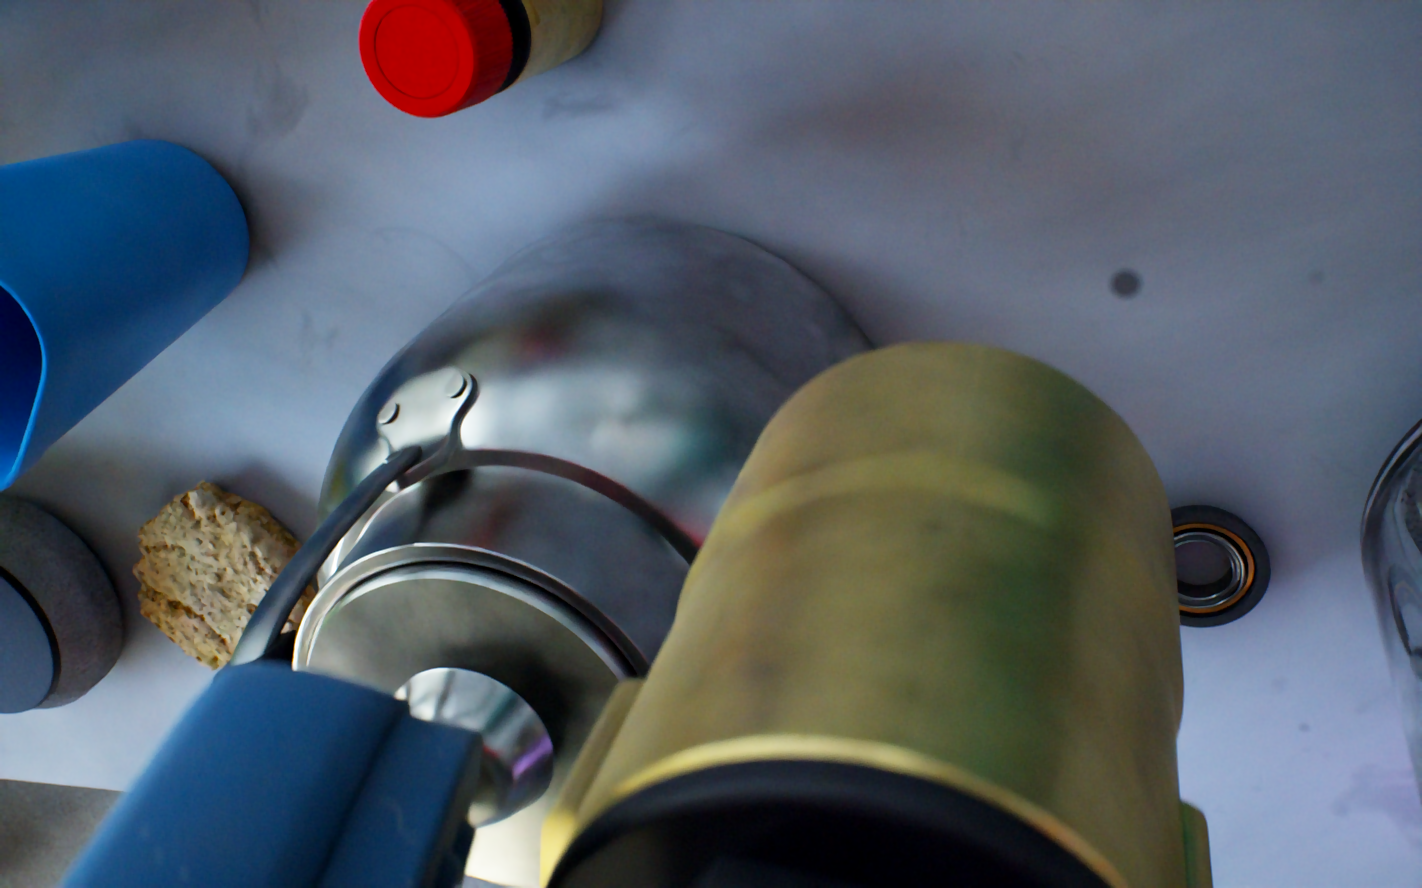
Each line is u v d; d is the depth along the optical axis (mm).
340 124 376
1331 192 316
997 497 75
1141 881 56
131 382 434
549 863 65
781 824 54
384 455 297
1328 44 303
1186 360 341
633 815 57
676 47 342
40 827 1747
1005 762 56
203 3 371
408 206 381
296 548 440
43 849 1765
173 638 463
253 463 435
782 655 62
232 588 446
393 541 269
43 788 1712
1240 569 353
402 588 265
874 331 360
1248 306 332
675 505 281
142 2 376
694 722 60
